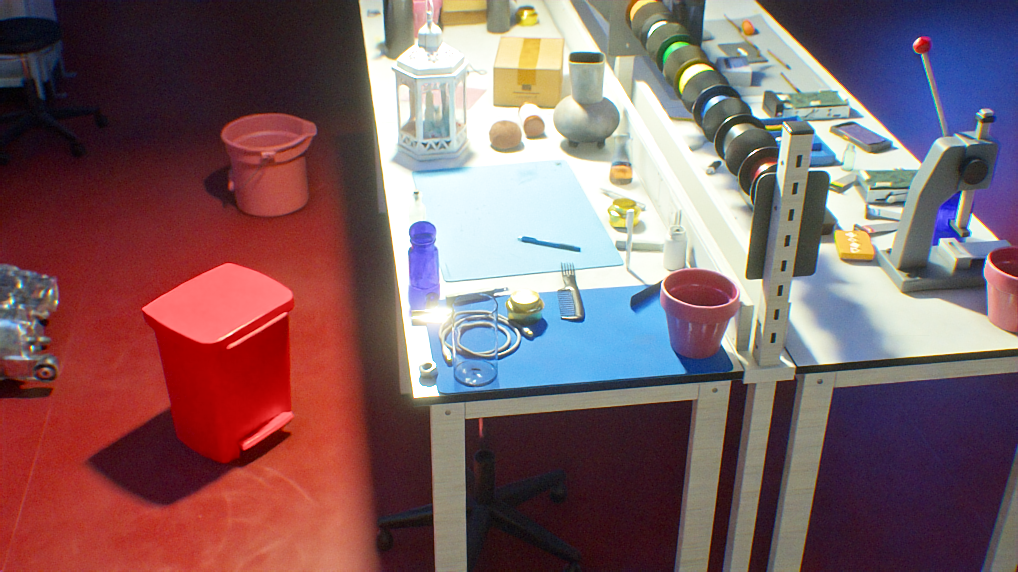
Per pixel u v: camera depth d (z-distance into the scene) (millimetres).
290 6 6725
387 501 3213
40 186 4803
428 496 3230
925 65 2284
